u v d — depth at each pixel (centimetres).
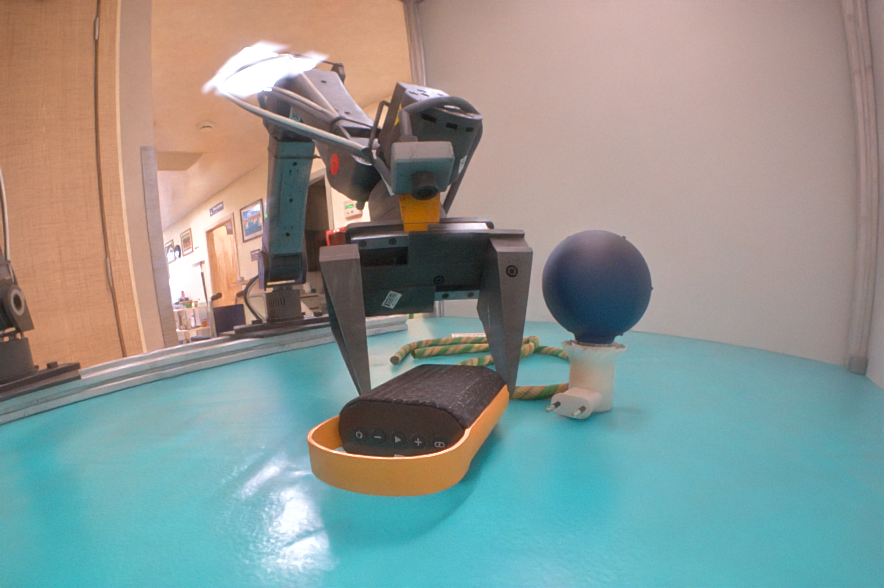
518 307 24.4
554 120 67.7
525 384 36.5
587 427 25.4
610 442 22.8
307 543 16.1
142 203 118.8
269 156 52.2
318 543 16.1
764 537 12.5
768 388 31.8
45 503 20.7
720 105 42.8
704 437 22.2
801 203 39.8
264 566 14.9
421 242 25.3
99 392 49.7
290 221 59.8
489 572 13.6
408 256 26.4
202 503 19.8
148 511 19.3
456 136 24.1
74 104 90.8
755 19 30.0
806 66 28.4
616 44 50.3
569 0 51.1
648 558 12.9
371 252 27.4
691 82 44.4
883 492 12.7
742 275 52.8
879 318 31.7
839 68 24.6
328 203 377.4
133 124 106.6
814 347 46.1
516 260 23.9
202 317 696.8
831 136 30.9
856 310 36.9
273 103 44.4
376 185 31.2
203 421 33.3
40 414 44.2
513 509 17.2
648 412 27.3
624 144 59.6
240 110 279.5
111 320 123.6
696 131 48.4
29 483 23.6
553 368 42.3
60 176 97.4
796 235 42.6
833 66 25.2
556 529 15.4
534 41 61.5
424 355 51.2
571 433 24.6
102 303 120.0
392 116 26.4
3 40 65.4
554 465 20.7
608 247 22.4
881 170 25.4
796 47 27.9
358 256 24.0
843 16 20.0
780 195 42.1
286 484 21.2
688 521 14.5
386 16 166.5
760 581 10.5
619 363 43.7
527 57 64.6
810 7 22.7
